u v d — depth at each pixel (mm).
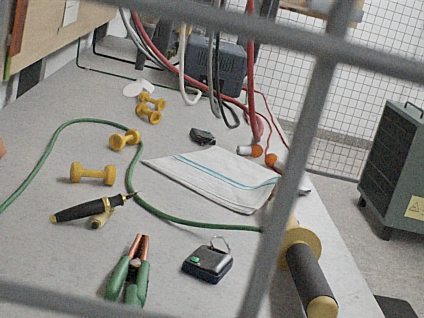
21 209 556
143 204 636
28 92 967
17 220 532
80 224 559
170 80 1387
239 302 496
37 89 1000
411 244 2998
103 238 544
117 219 591
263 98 1471
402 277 2566
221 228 601
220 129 1055
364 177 3336
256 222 678
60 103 952
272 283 544
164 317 91
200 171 789
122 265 474
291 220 616
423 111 2870
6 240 493
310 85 84
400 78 80
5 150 643
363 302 551
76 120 868
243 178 807
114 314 90
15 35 733
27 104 899
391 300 2311
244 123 1150
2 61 744
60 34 1074
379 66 78
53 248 502
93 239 537
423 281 2578
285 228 90
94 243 530
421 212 2889
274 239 91
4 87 1037
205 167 811
